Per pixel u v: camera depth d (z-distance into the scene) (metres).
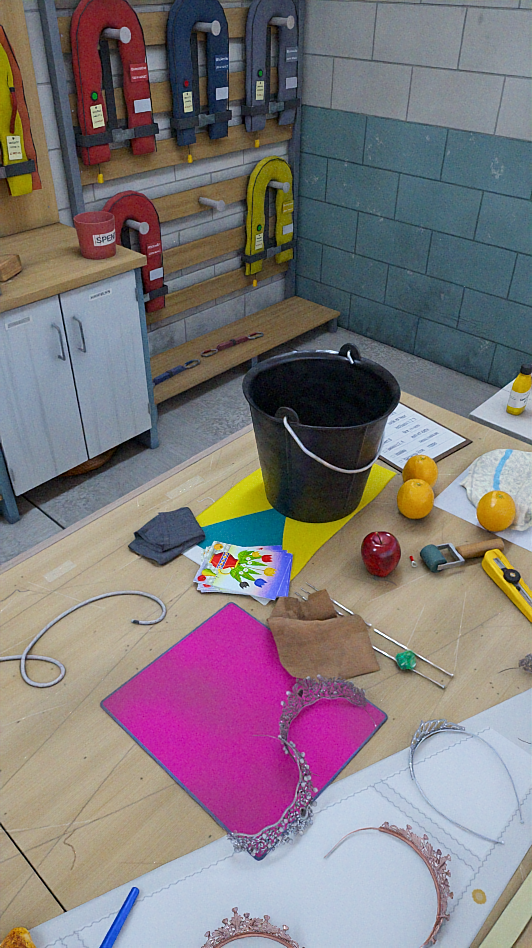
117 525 1.405
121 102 2.766
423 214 3.330
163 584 1.274
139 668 1.124
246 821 0.924
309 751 1.006
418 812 0.937
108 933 0.808
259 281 3.882
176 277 3.414
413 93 3.099
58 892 0.855
